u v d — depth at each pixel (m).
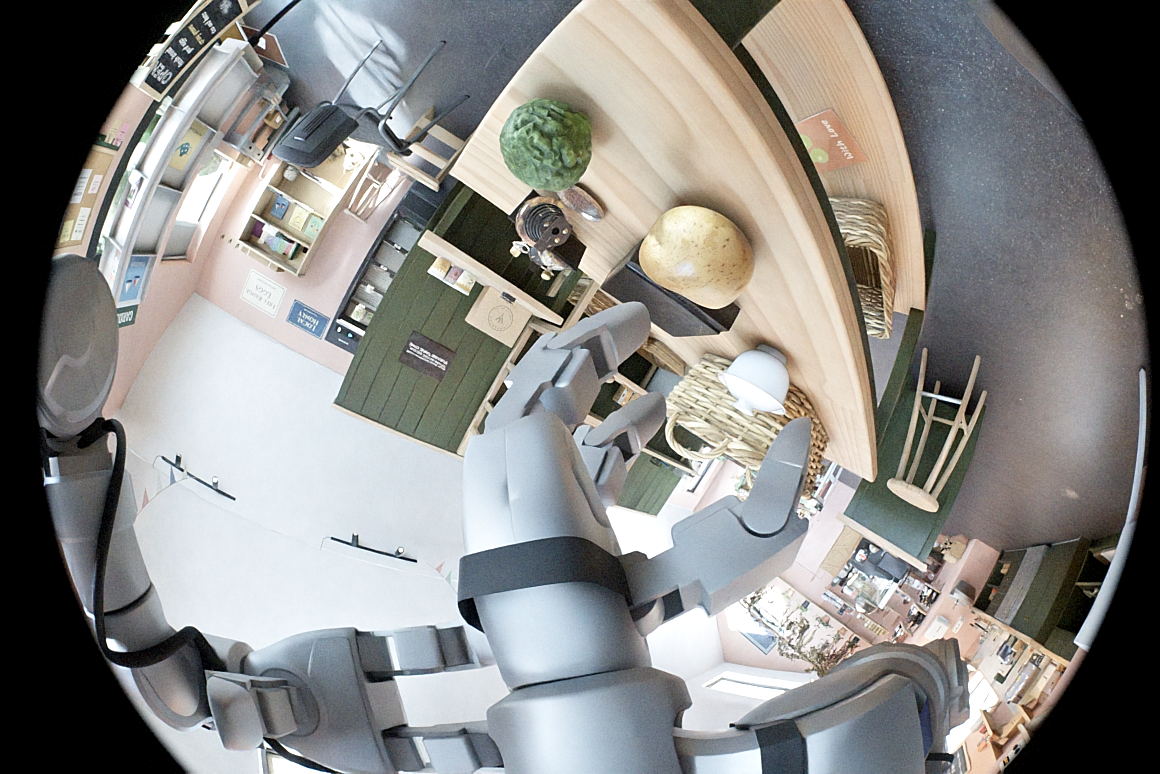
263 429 2.550
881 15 0.195
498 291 1.718
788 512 0.087
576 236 0.400
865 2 0.191
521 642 0.064
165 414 1.524
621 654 0.063
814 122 0.419
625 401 2.428
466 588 0.066
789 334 0.322
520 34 0.774
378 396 1.784
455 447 2.146
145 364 1.360
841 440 0.541
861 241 0.473
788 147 0.141
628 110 0.159
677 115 0.145
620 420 0.182
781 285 0.250
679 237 0.203
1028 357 0.543
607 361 0.157
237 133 1.296
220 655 0.055
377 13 0.655
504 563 0.069
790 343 0.340
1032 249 0.309
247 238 2.346
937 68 0.207
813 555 6.001
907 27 0.173
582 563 0.069
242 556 1.784
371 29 0.773
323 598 2.251
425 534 3.545
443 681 2.599
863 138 0.374
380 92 1.428
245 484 2.143
